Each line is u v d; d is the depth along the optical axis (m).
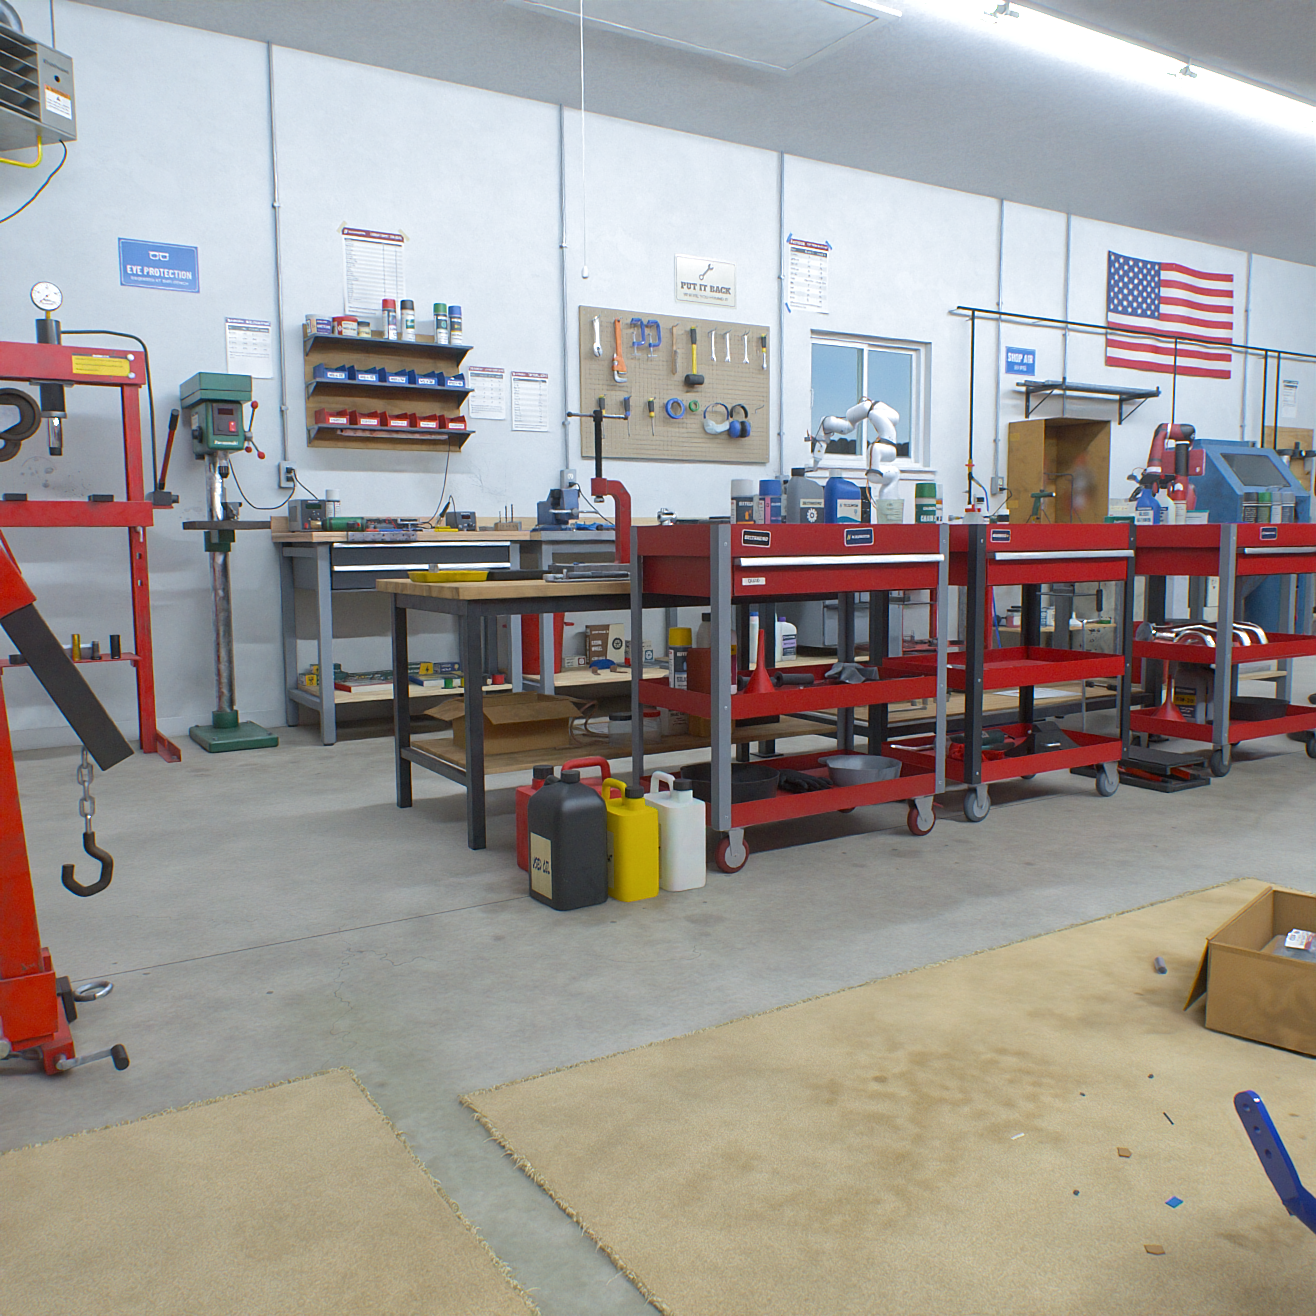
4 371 4.315
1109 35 5.035
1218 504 8.186
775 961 2.357
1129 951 2.381
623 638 6.152
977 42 5.165
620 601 3.409
